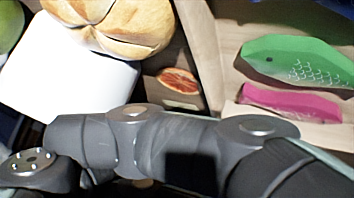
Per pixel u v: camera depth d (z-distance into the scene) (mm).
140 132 65
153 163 61
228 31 149
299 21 117
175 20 133
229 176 50
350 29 104
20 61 176
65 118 71
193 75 240
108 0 108
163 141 60
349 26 103
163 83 280
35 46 180
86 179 70
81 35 142
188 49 199
